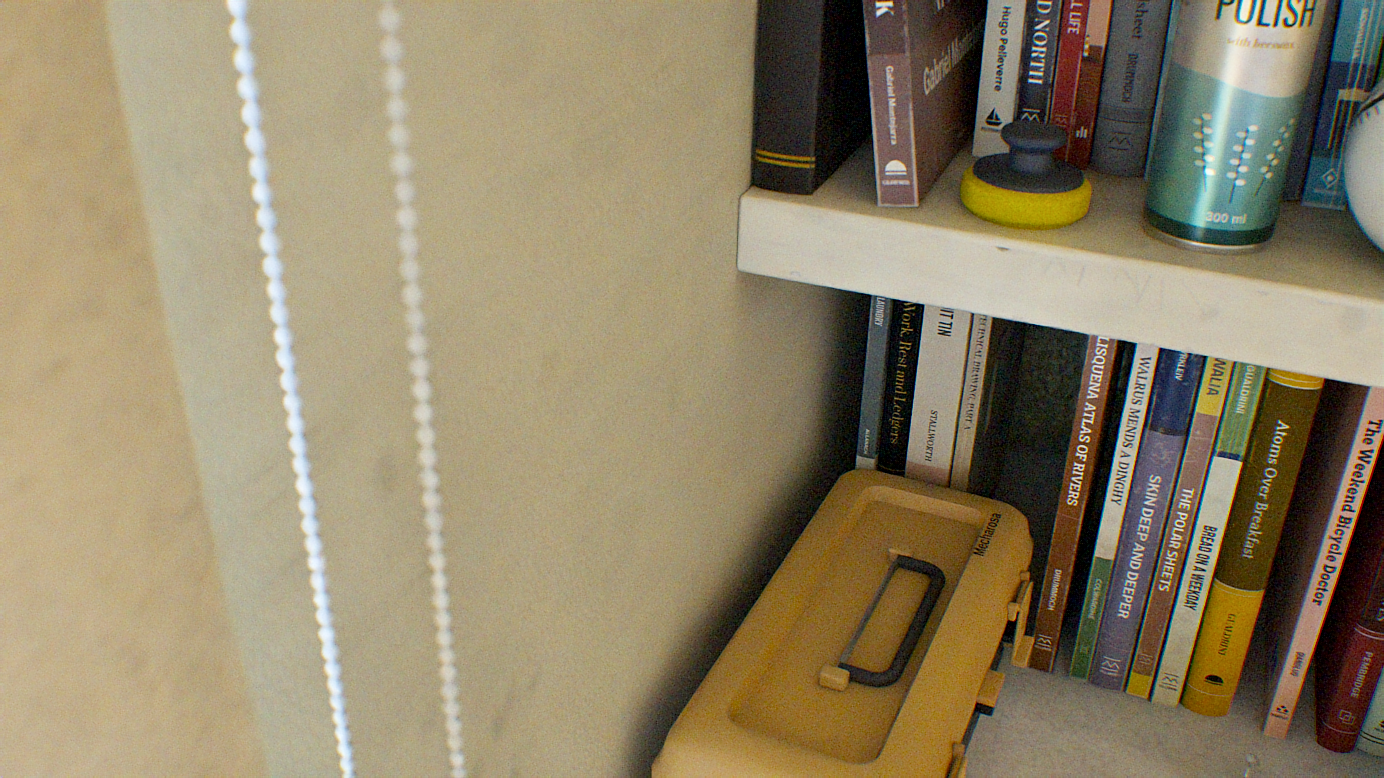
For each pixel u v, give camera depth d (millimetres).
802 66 667
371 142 380
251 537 364
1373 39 656
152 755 287
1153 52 704
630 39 533
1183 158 629
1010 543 838
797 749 667
